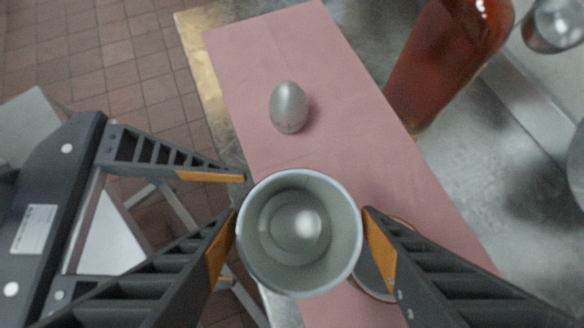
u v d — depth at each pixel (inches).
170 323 2.64
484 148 14.42
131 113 59.08
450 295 2.91
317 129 15.12
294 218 8.75
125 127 7.03
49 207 5.96
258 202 7.41
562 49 9.00
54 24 71.17
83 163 6.55
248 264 4.43
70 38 68.89
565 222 12.77
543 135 14.00
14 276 5.42
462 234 12.64
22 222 5.80
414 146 14.54
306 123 15.30
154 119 58.27
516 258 12.21
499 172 13.85
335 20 18.58
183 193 51.47
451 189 13.57
